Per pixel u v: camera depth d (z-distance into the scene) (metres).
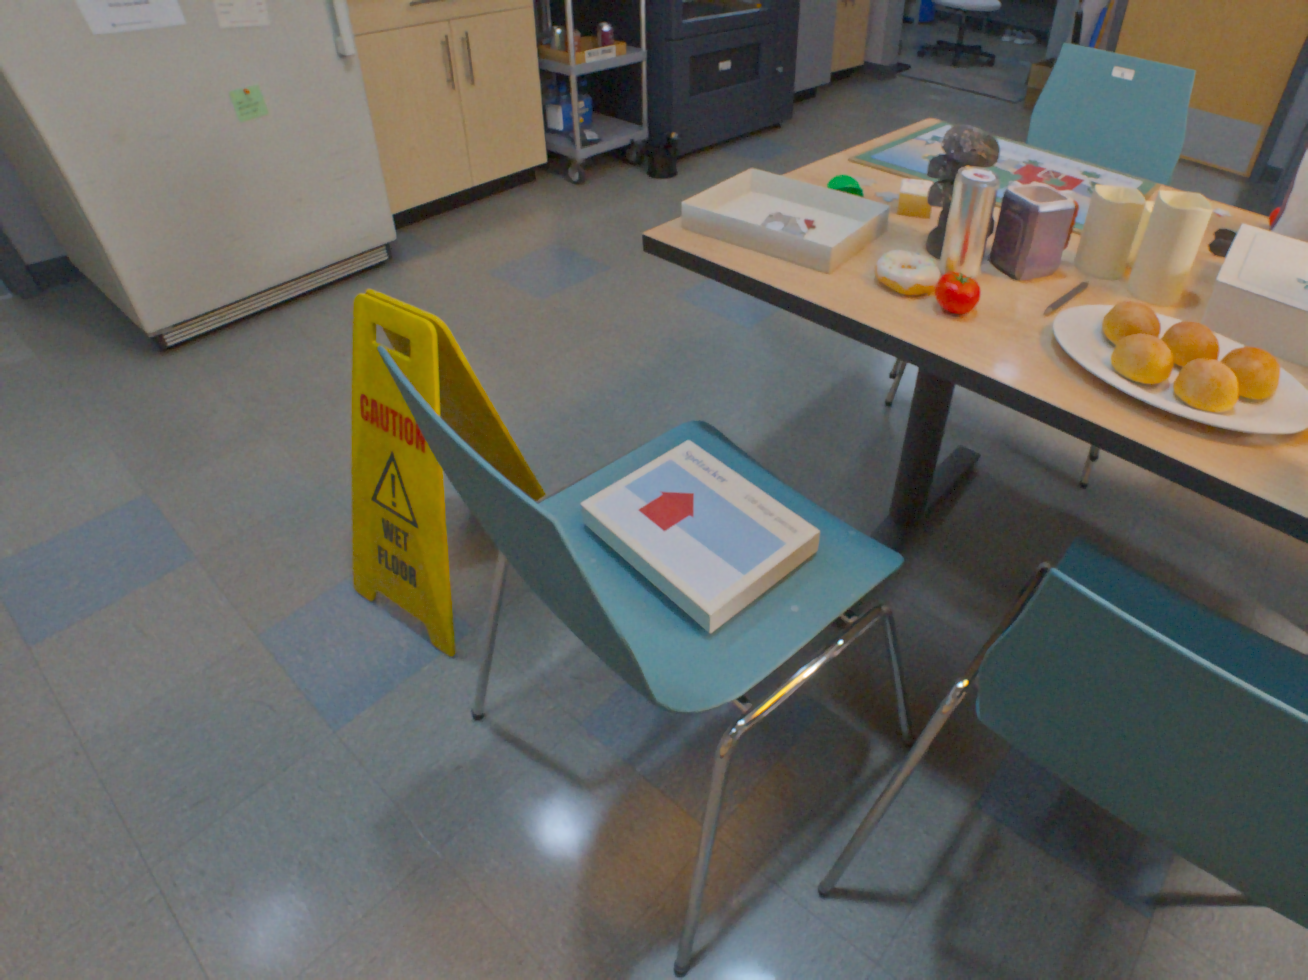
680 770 1.256
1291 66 3.564
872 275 1.054
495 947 1.020
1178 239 0.980
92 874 1.059
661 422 1.986
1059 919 1.083
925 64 5.511
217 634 1.396
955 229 1.012
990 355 0.909
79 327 2.233
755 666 0.894
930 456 1.552
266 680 1.327
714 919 1.071
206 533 1.596
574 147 3.192
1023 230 1.025
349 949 1.003
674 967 1.005
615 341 2.278
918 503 1.630
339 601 1.480
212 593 1.471
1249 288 0.939
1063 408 0.832
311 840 1.115
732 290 2.555
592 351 2.231
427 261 2.648
